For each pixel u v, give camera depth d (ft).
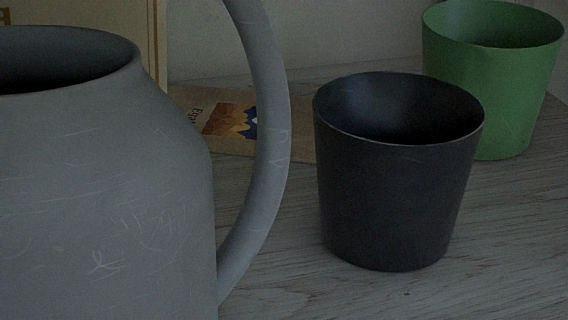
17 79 1.807
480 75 2.583
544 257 2.320
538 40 2.816
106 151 1.539
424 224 2.165
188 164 1.653
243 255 1.865
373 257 2.215
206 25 3.178
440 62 2.641
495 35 2.900
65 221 1.509
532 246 2.360
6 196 1.479
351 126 2.395
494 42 2.908
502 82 2.586
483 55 2.548
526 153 2.788
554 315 2.122
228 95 3.050
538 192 2.593
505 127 2.676
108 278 1.584
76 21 2.125
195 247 1.710
